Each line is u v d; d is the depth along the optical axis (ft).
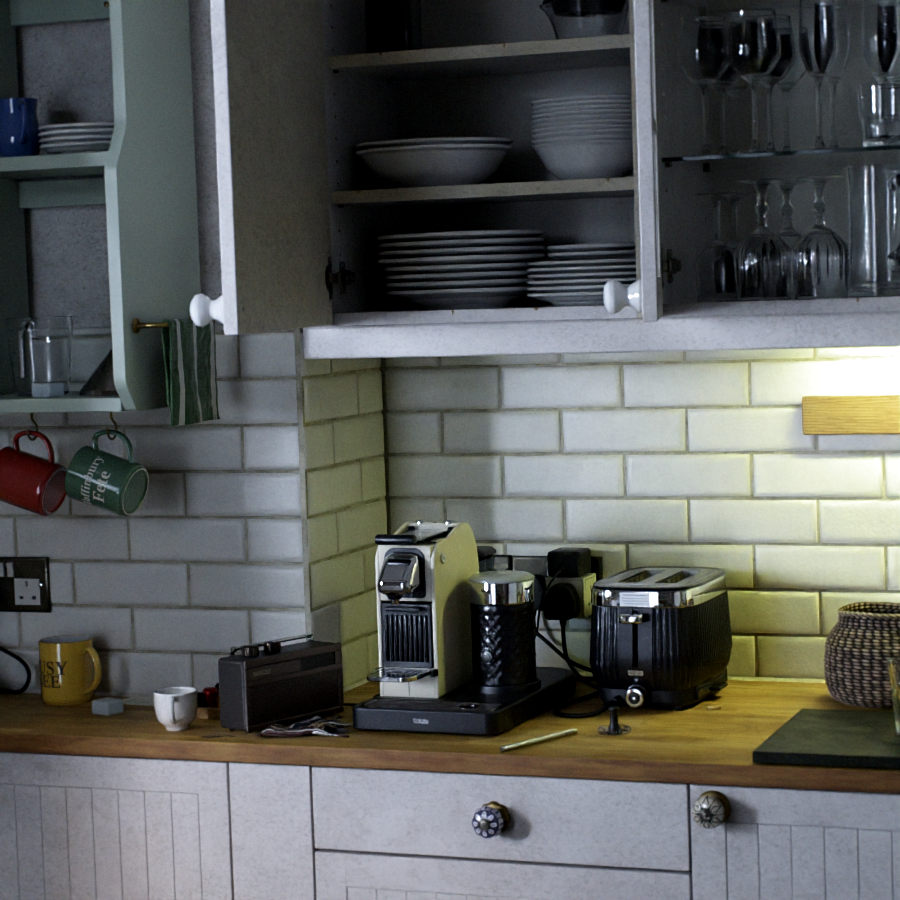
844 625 10.835
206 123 11.397
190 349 10.965
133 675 11.763
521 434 11.959
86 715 11.278
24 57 11.731
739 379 11.526
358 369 11.938
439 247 11.157
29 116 11.229
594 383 11.797
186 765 10.640
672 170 10.816
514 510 12.008
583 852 9.981
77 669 11.566
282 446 11.363
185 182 11.271
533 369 11.911
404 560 10.672
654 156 9.924
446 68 11.385
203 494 11.539
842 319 10.321
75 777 10.856
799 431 11.440
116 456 11.147
